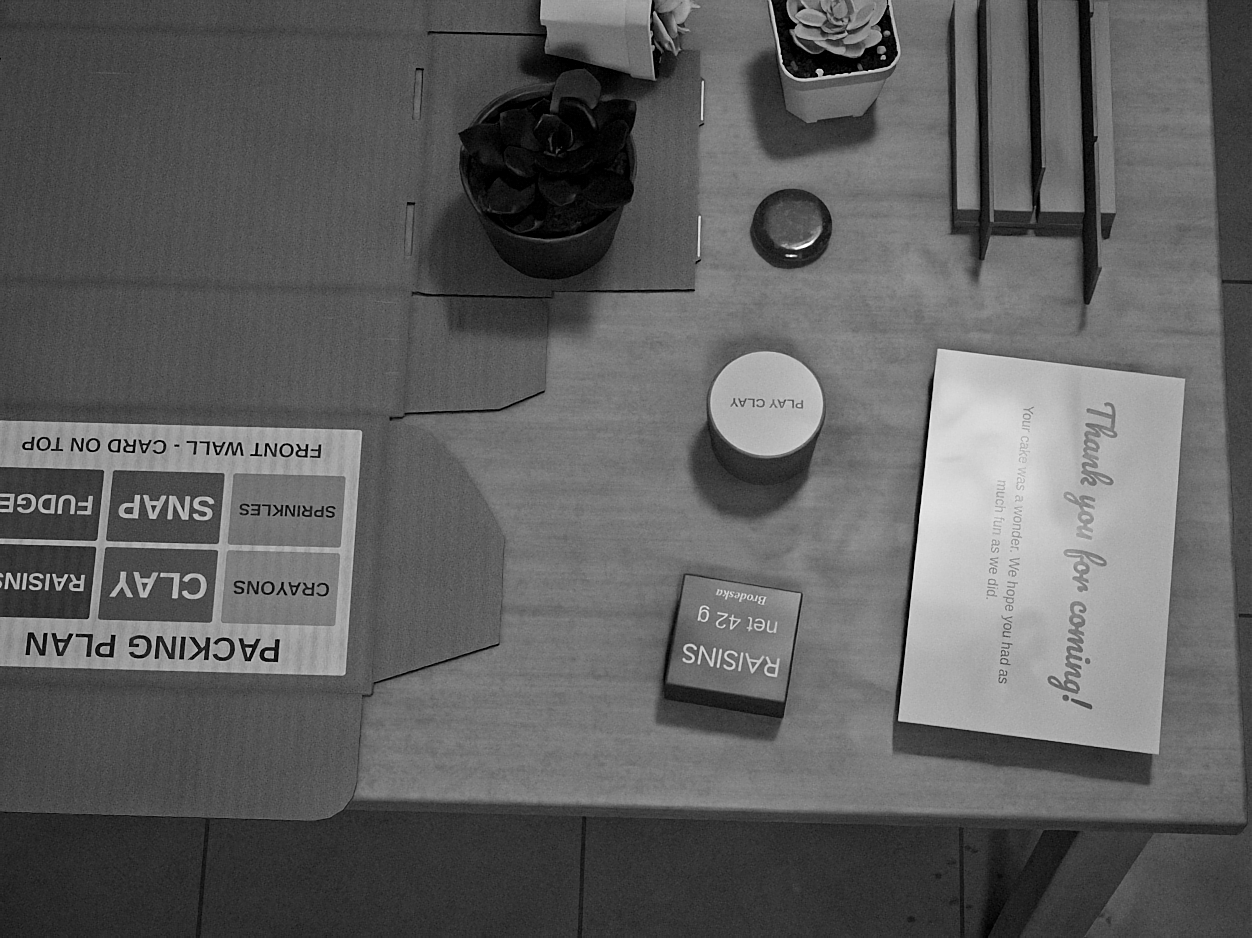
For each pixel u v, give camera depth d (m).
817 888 2.312
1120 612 1.571
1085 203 1.667
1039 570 1.580
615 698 1.579
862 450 1.632
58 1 1.739
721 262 1.675
